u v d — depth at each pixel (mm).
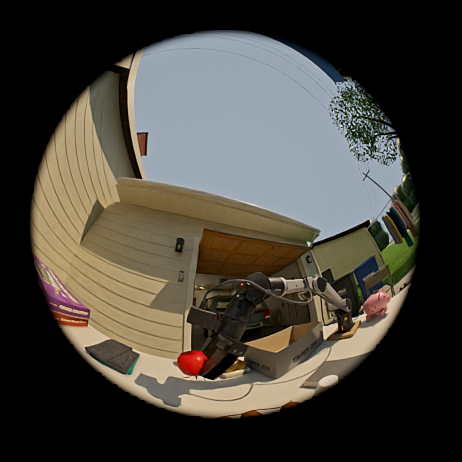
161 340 694
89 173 806
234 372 130
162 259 1481
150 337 661
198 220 2283
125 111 754
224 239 1796
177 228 1962
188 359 81
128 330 576
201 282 5996
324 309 1507
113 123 758
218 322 154
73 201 584
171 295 1180
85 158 574
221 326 147
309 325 280
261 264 2691
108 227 1342
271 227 2580
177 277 1389
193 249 1774
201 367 71
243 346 90
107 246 1147
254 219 2368
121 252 1231
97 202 1238
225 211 2189
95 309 459
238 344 92
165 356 537
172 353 609
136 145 1632
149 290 1097
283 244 1982
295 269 3140
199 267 2672
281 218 2454
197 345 1437
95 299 554
